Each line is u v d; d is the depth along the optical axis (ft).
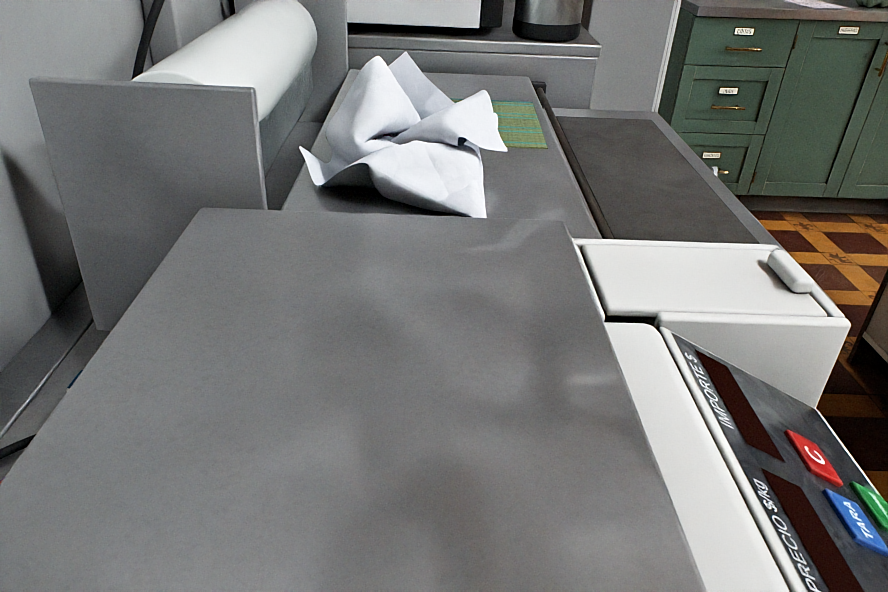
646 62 5.273
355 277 1.217
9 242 1.667
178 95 1.426
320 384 0.957
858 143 9.375
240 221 1.394
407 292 1.180
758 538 0.847
